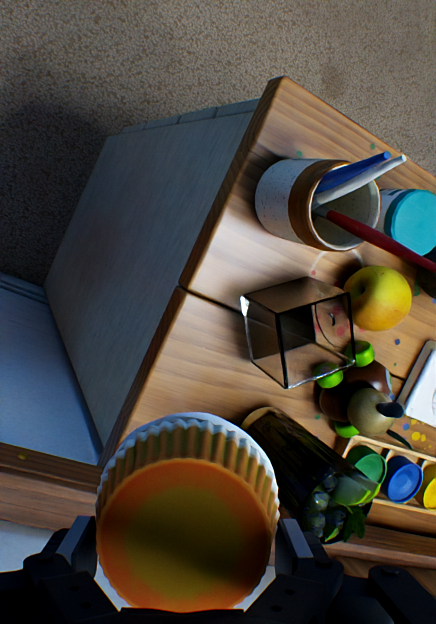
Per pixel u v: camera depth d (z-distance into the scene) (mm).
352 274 607
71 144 1307
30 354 868
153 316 617
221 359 569
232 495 170
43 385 763
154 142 902
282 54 1454
